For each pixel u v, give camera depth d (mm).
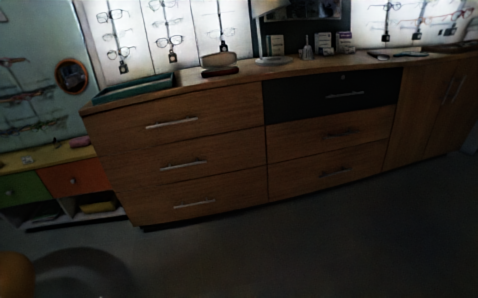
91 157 1112
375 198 1299
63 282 1019
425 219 1087
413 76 1048
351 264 964
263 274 1005
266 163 1159
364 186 1408
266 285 953
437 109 1192
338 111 1078
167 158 1050
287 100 1007
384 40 1186
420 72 1043
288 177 1228
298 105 1028
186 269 1071
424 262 895
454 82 1113
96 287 988
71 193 1191
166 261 1120
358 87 1030
